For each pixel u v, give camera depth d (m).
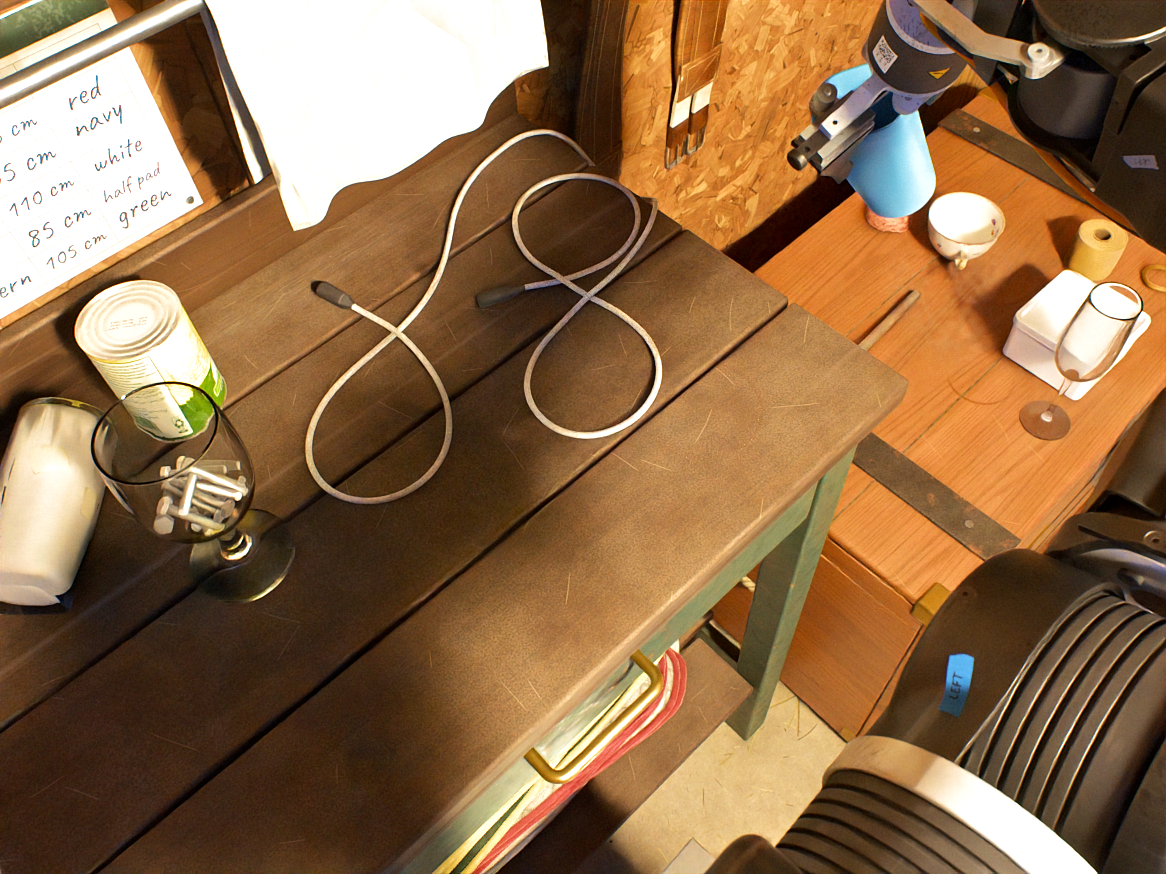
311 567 0.722
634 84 1.142
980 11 0.450
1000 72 0.493
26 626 0.706
